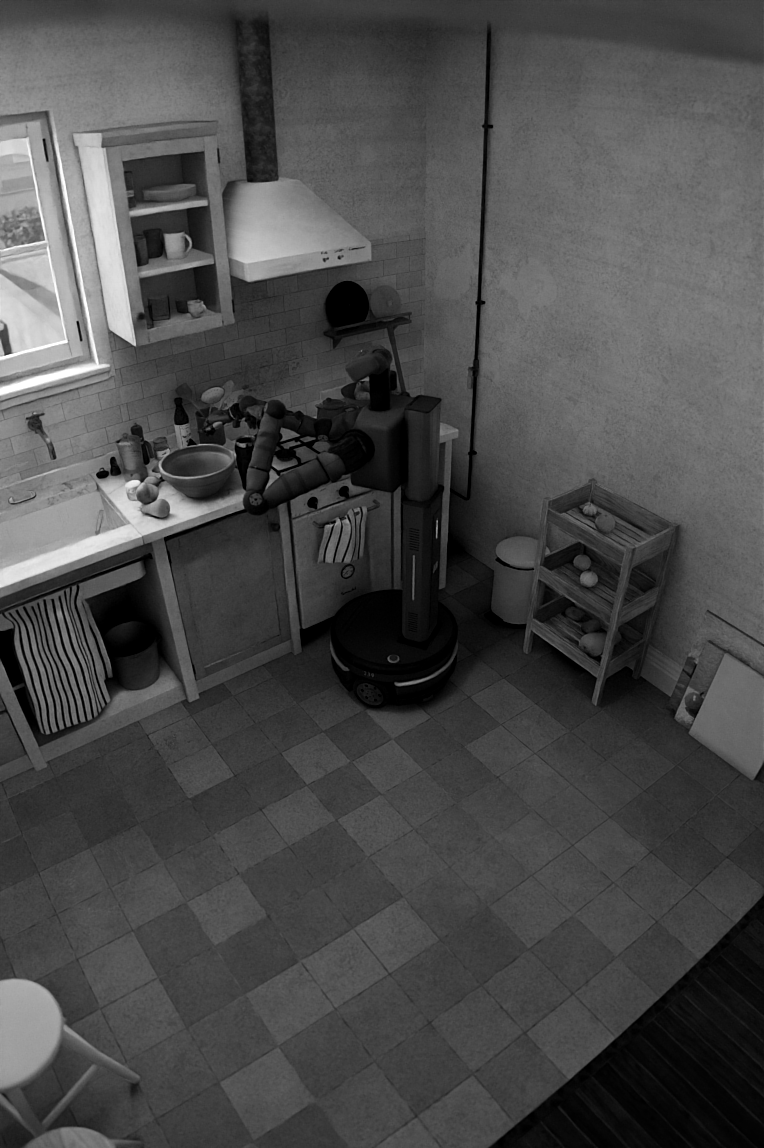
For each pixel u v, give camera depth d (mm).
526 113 2609
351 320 3308
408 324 3567
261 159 2585
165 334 2578
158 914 2383
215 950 2285
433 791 2803
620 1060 1982
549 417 3191
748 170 2040
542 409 3206
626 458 2929
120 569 2707
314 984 2199
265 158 2586
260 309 3072
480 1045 2039
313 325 3264
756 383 2332
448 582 3858
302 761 2923
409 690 3060
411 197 3207
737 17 334
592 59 2285
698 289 2366
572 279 2786
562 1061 1990
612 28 357
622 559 2718
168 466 2807
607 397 2886
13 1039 1616
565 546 3194
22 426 2721
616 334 2726
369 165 3005
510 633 3534
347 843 2621
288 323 3186
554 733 3029
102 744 2984
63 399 2767
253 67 2380
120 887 2460
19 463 2786
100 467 2988
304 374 3370
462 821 2692
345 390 3467
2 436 2692
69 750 2947
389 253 3295
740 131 2003
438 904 2423
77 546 2544
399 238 3283
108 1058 1833
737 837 2592
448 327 3490
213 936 2325
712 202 2185
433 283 3449
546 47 2403
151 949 2280
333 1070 1985
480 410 3541
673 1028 2048
